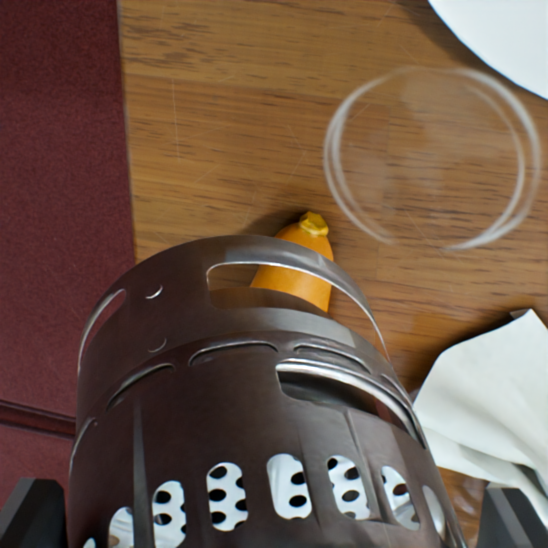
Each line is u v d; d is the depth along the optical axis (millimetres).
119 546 197
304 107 407
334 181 422
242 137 424
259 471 174
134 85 426
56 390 993
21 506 174
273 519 164
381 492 176
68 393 990
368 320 458
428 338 453
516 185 397
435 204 414
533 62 352
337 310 460
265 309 219
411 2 368
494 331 429
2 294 940
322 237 422
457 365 447
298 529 162
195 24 401
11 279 925
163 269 239
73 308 921
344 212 430
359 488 197
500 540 174
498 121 384
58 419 1043
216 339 208
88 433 211
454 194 408
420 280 437
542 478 446
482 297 432
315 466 176
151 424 193
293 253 245
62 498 185
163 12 402
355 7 376
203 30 401
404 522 206
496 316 436
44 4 749
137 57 417
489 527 183
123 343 224
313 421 187
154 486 179
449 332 448
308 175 425
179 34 405
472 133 391
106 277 887
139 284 239
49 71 783
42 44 770
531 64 352
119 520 193
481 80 377
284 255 242
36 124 816
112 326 234
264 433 182
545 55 350
